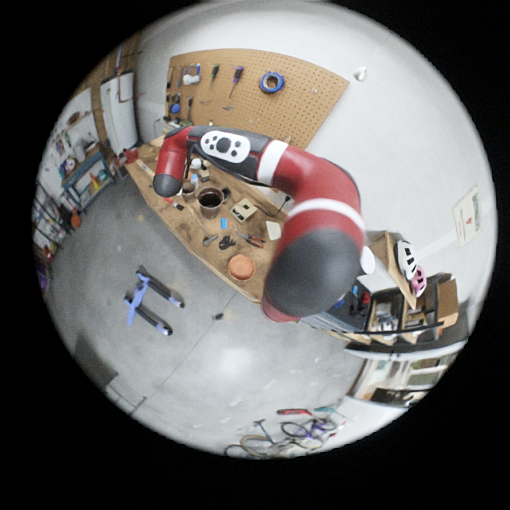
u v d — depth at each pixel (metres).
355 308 0.855
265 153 0.200
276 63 0.312
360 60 0.142
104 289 0.752
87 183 0.860
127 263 1.089
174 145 0.245
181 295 1.237
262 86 0.415
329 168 0.177
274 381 0.975
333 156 0.567
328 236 0.097
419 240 0.474
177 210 0.794
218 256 0.764
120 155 1.102
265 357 1.161
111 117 0.511
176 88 0.571
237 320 1.323
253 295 0.724
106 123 0.532
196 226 0.797
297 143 0.600
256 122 0.595
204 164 0.794
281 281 0.127
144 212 1.464
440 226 0.318
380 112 0.284
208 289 1.390
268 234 0.952
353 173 0.562
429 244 0.421
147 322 0.895
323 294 0.104
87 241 0.804
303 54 0.238
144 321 0.882
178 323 1.062
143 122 1.152
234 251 0.813
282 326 1.438
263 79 0.384
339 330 0.929
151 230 1.415
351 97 0.315
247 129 0.673
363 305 0.895
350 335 1.106
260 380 0.952
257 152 0.199
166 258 1.356
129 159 0.754
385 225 0.608
